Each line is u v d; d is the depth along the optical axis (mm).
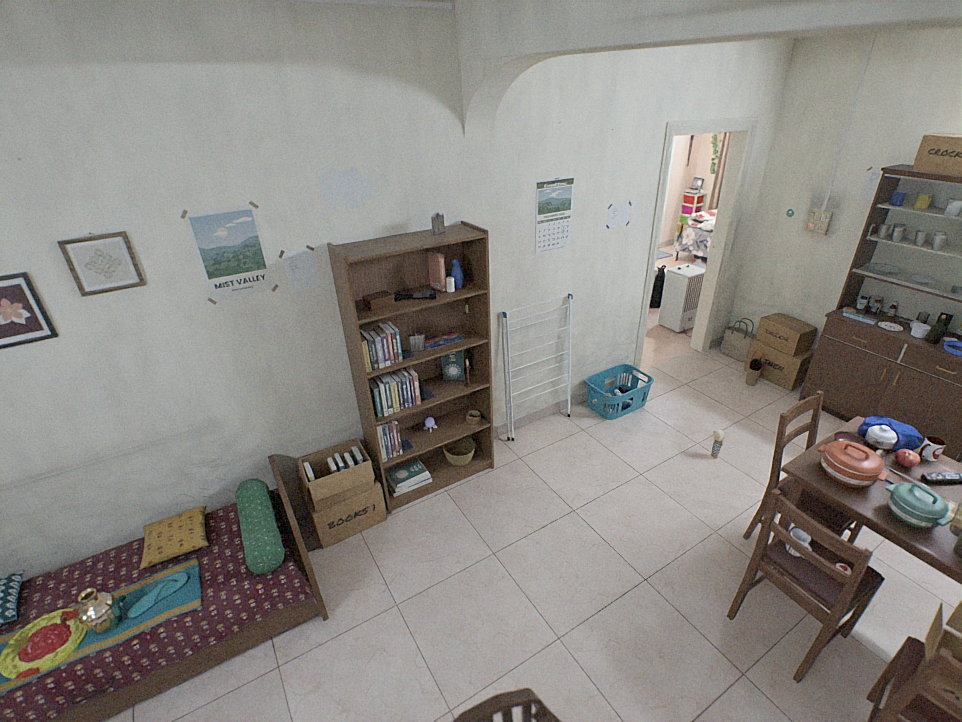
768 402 4127
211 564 2304
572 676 2238
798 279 4247
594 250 3532
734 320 4903
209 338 2384
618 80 3030
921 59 3137
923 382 3297
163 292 2195
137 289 2136
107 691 1963
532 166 2960
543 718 1481
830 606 2024
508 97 2692
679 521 3027
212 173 2107
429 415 3324
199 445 2578
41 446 2181
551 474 3418
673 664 2274
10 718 1791
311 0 2025
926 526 1961
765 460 3495
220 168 2116
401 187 2584
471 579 2699
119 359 2210
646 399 4091
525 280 3304
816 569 2161
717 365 4682
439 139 2585
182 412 2460
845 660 2261
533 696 1453
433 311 2994
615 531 2970
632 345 4251
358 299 2699
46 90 1722
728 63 3469
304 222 2398
